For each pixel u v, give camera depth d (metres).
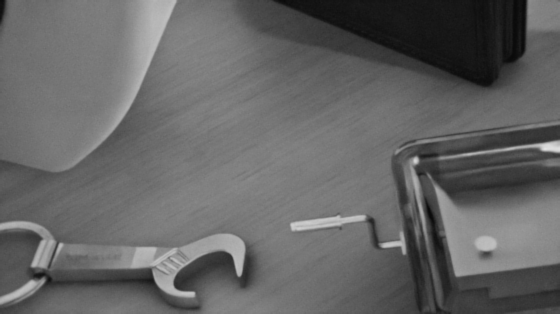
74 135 0.149
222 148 0.278
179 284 0.240
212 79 0.303
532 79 0.278
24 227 0.261
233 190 0.264
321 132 0.276
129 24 0.120
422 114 0.275
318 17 0.315
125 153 0.283
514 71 0.282
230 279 0.241
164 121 0.291
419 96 0.281
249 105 0.290
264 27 0.319
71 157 0.158
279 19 0.321
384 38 0.297
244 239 0.250
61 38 0.125
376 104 0.281
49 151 0.157
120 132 0.291
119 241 0.257
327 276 0.236
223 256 0.243
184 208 0.262
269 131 0.280
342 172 0.262
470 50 0.272
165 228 0.258
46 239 0.256
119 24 0.120
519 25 0.272
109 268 0.242
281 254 0.244
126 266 0.242
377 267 0.236
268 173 0.267
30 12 0.122
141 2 0.117
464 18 0.265
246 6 0.330
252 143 0.277
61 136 0.151
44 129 0.150
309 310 0.230
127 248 0.247
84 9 0.119
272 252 0.245
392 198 0.252
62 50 0.127
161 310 0.237
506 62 0.285
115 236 0.258
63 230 0.263
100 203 0.269
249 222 0.254
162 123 0.291
